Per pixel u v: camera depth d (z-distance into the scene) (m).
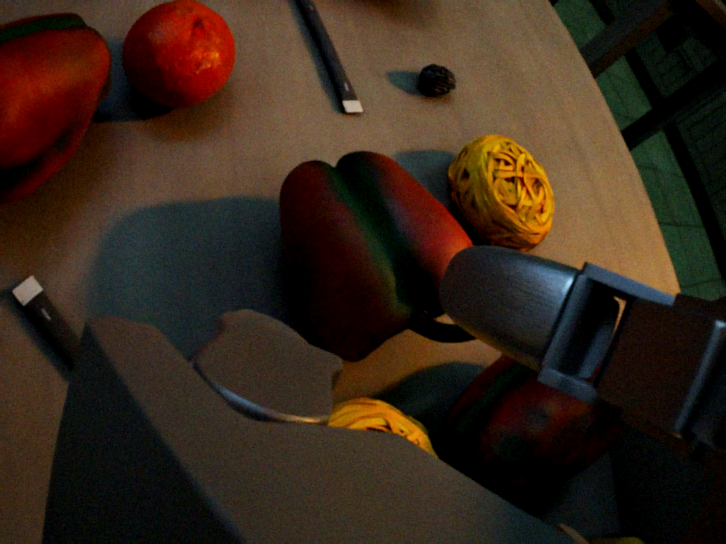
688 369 0.064
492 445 0.196
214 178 0.243
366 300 0.184
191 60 0.213
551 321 0.094
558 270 0.097
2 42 0.144
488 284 0.104
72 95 0.167
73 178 0.210
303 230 0.197
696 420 0.061
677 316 0.070
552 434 0.193
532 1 0.494
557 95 0.424
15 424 0.161
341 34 0.324
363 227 0.190
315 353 0.054
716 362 0.061
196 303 0.217
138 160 0.228
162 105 0.244
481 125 0.350
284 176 0.261
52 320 0.179
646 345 0.075
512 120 0.371
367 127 0.300
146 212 0.221
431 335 0.204
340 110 0.296
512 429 0.197
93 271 0.200
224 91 0.265
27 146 0.155
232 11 0.290
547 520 0.253
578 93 0.447
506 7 0.454
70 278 0.194
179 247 0.223
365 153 0.213
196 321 0.214
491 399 0.216
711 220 2.196
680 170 2.305
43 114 0.155
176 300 0.213
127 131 0.230
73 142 0.186
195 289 0.219
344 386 0.233
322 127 0.285
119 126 0.229
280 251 0.245
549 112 0.404
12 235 0.187
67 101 0.165
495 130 0.356
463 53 0.379
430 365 0.258
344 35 0.325
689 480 0.232
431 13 0.384
